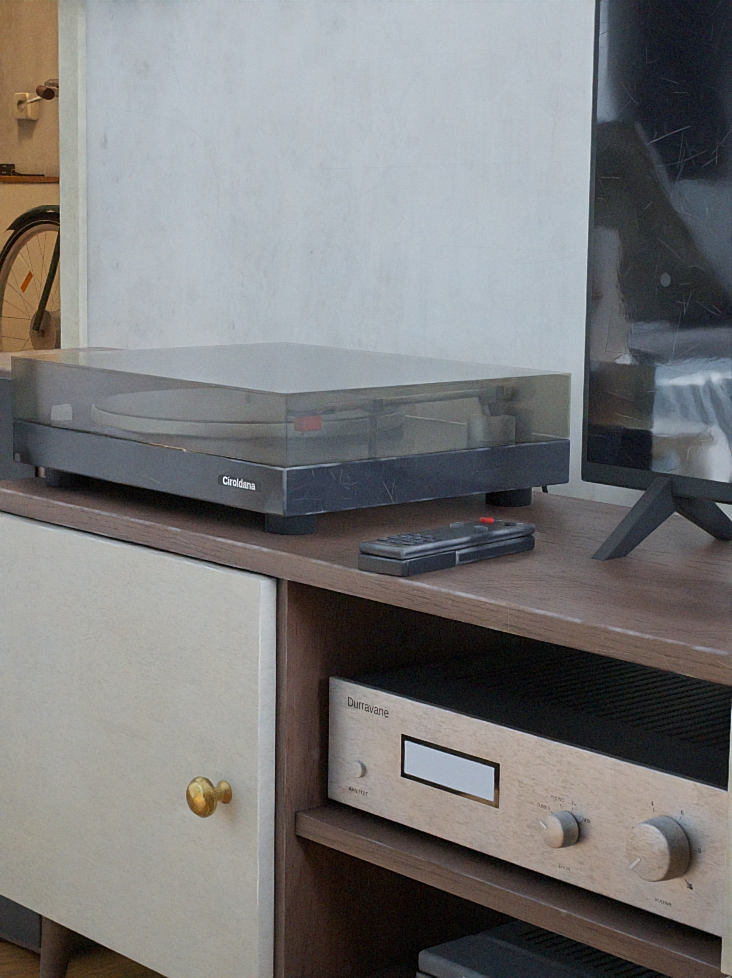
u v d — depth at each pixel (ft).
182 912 6.013
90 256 9.101
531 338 7.156
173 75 8.543
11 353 7.653
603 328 5.788
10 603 6.572
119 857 6.233
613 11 5.662
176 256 8.634
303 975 5.832
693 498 5.609
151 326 8.808
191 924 5.985
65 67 9.050
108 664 6.188
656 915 4.971
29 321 21.807
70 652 6.337
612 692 5.587
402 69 7.521
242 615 5.680
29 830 6.604
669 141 5.555
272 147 8.108
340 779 5.692
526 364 7.185
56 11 21.775
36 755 6.534
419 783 5.451
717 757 4.973
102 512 6.201
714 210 5.462
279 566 5.588
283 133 8.051
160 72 8.607
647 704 5.460
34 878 6.606
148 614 6.012
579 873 5.045
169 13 8.527
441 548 5.349
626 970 5.553
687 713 5.374
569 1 6.894
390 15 7.544
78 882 6.415
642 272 5.665
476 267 7.326
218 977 5.908
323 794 5.800
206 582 5.789
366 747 5.599
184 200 8.560
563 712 5.371
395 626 5.902
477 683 5.659
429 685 5.634
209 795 5.712
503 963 5.593
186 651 5.888
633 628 4.695
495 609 4.984
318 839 5.670
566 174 6.970
